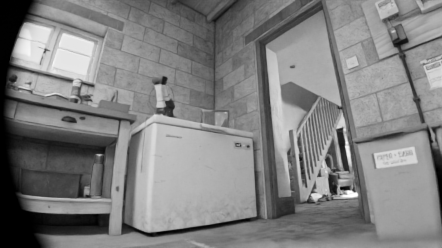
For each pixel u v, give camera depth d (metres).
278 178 2.290
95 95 1.984
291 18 2.281
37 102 1.184
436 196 0.841
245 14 2.881
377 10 1.560
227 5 3.047
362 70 1.599
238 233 1.420
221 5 3.088
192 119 2.700
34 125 1.191
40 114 1.218
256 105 2.381
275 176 2.164
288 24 2.349
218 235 1.378
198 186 1.641
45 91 1.675
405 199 0.919
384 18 1.455
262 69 2.500
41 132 1.347
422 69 1.295
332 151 6.920
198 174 1.669
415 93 1.266
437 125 0.883
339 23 1.812
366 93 1.548
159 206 1.398
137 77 2.337
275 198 2.061
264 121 2.285
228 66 2.938
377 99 1.484
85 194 1.602
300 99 6.116
